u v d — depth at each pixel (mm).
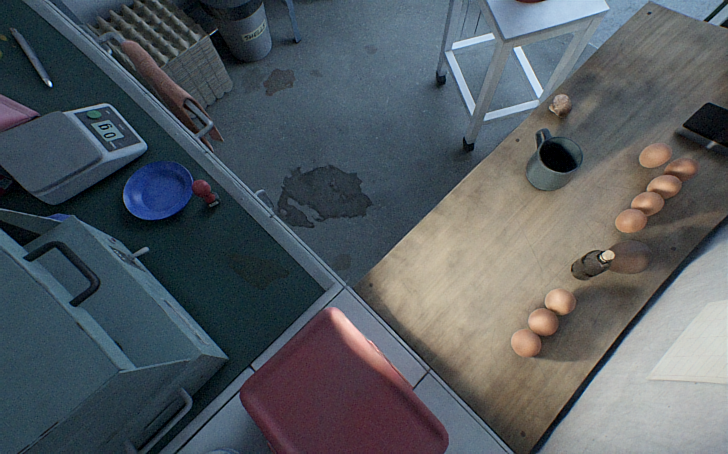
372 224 1685
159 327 589
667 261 788
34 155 775
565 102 879
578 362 725
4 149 779
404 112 1883
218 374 684
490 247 802
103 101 883
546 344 736
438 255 797
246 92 1934
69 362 458
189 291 735
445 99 1904
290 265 749
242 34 1834
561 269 784
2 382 455
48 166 767
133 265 680
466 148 1779
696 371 519
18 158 773
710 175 849
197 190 730
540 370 720
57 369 456
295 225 1688
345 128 1857
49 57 919
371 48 2019
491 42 1775
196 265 752
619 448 522
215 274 745
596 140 884
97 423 494
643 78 937
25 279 492
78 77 904
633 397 579
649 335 683
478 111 1546
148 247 766
